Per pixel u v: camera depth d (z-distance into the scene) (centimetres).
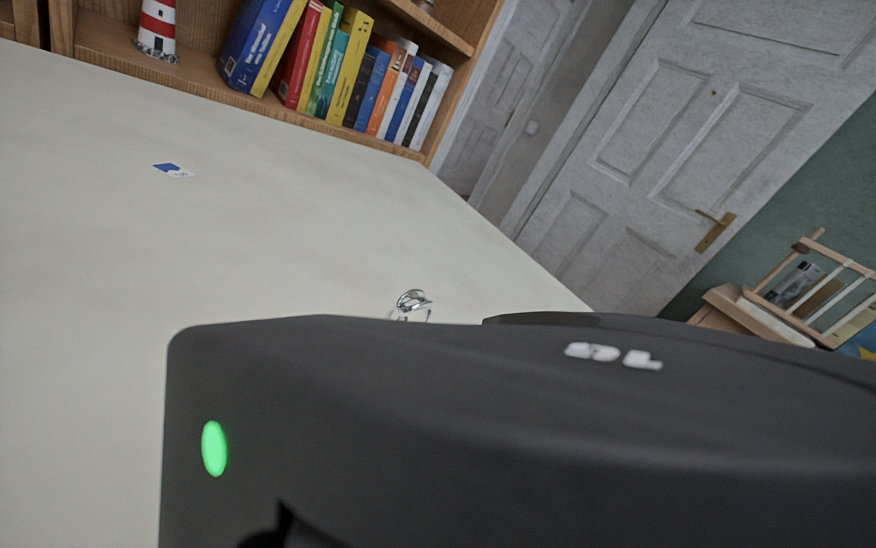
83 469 14.5
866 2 124.5
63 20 48.4
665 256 169.1
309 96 77.0
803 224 148.4
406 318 25.9
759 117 144.7
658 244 170.2
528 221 221.4
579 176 197.9
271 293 27.8
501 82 346.4
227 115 55.1
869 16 124.0
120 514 13.9
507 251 64.6
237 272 27.9
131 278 23.0
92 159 31.0
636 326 6.2
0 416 14.7
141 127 39.6
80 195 26.9
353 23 73.2
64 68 42.6
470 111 343.9
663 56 168.4
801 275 119.7
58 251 22.1
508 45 323.7
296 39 70.7
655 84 171.6
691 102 160.9
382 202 55.4
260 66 68.1
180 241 27.8
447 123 98.6
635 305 177.5
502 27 124.9
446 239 55.2
